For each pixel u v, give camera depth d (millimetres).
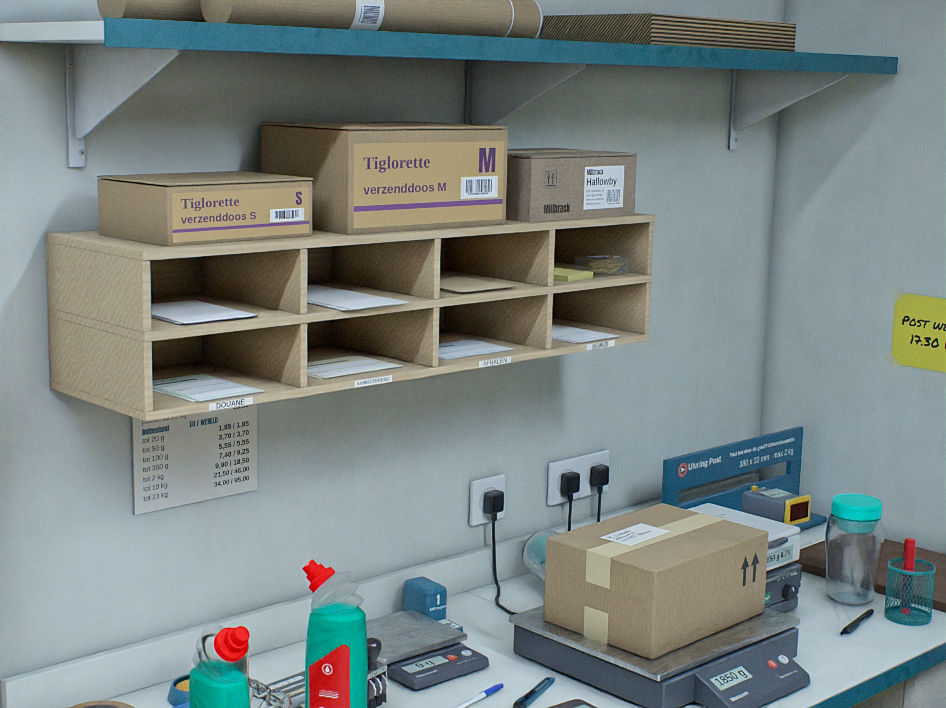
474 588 2701
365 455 2498
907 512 3039
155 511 2225
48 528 2105
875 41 2974
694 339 3077
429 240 2196
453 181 2213
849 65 2785
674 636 2239
